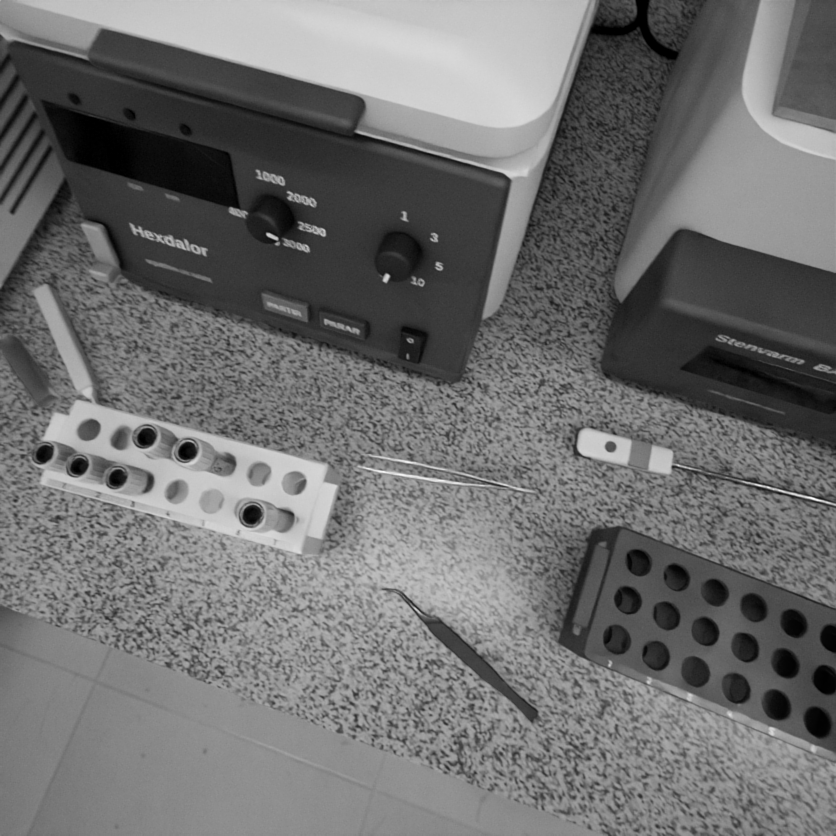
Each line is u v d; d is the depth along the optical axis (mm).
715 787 346
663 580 322
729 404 381
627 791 345
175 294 410
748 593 320
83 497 395
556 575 379
